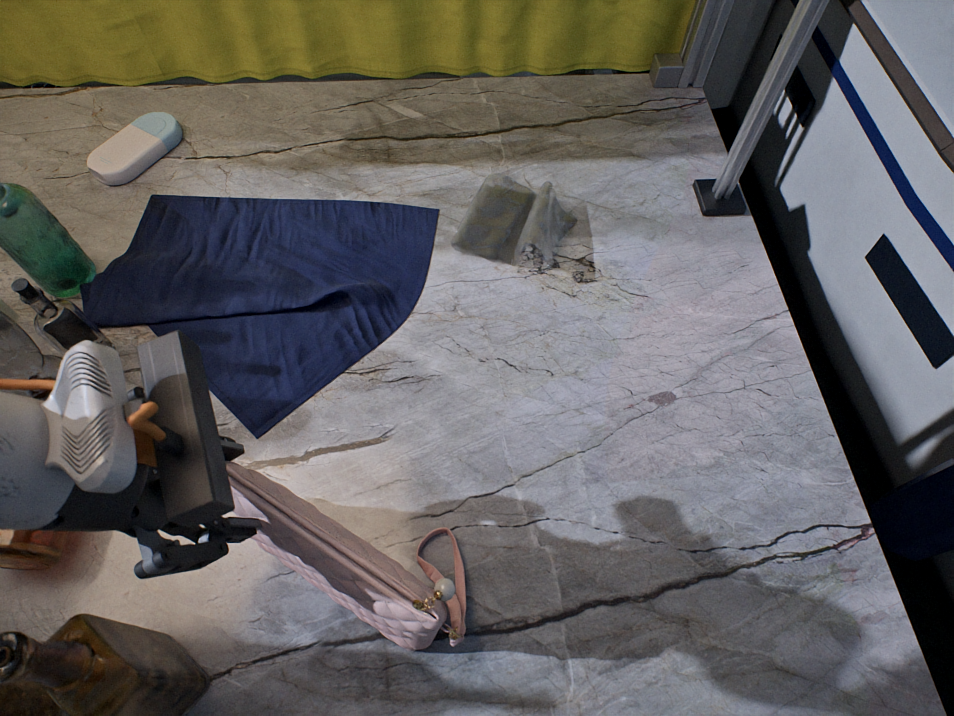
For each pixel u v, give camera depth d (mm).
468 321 725
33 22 829
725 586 583
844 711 534
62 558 578
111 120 879
